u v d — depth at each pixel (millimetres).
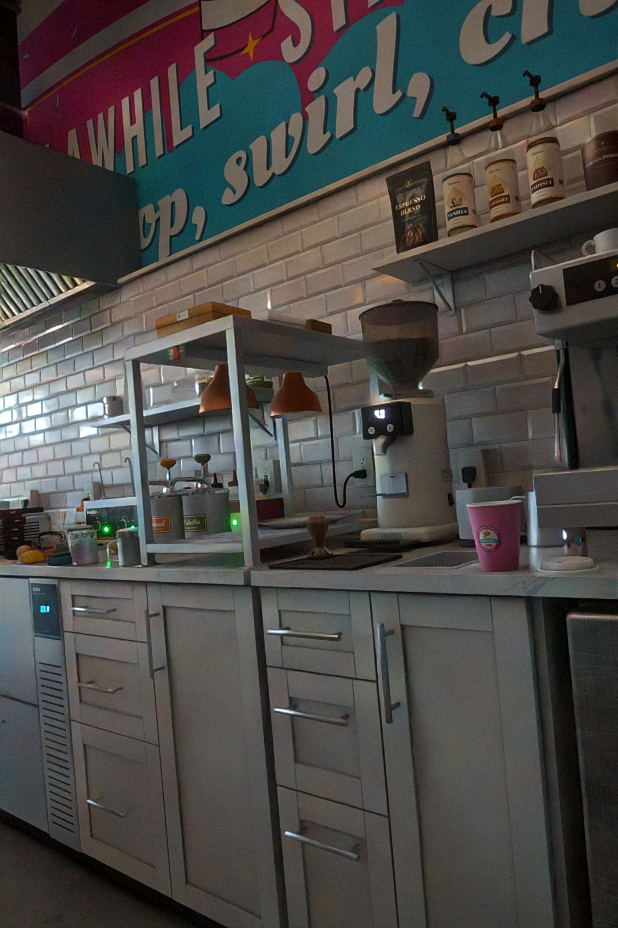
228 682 1446
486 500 1405
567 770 1043
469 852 1092
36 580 1944
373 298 2012
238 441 1417
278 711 1291
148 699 1618
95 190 2745
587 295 1073
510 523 1045
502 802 1053
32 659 1972
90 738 1787
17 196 2472
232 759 1445
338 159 2220
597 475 1031
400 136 2067
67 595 1837
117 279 2794
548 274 1114
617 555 1119
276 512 2076
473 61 1906
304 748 1314
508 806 1047
